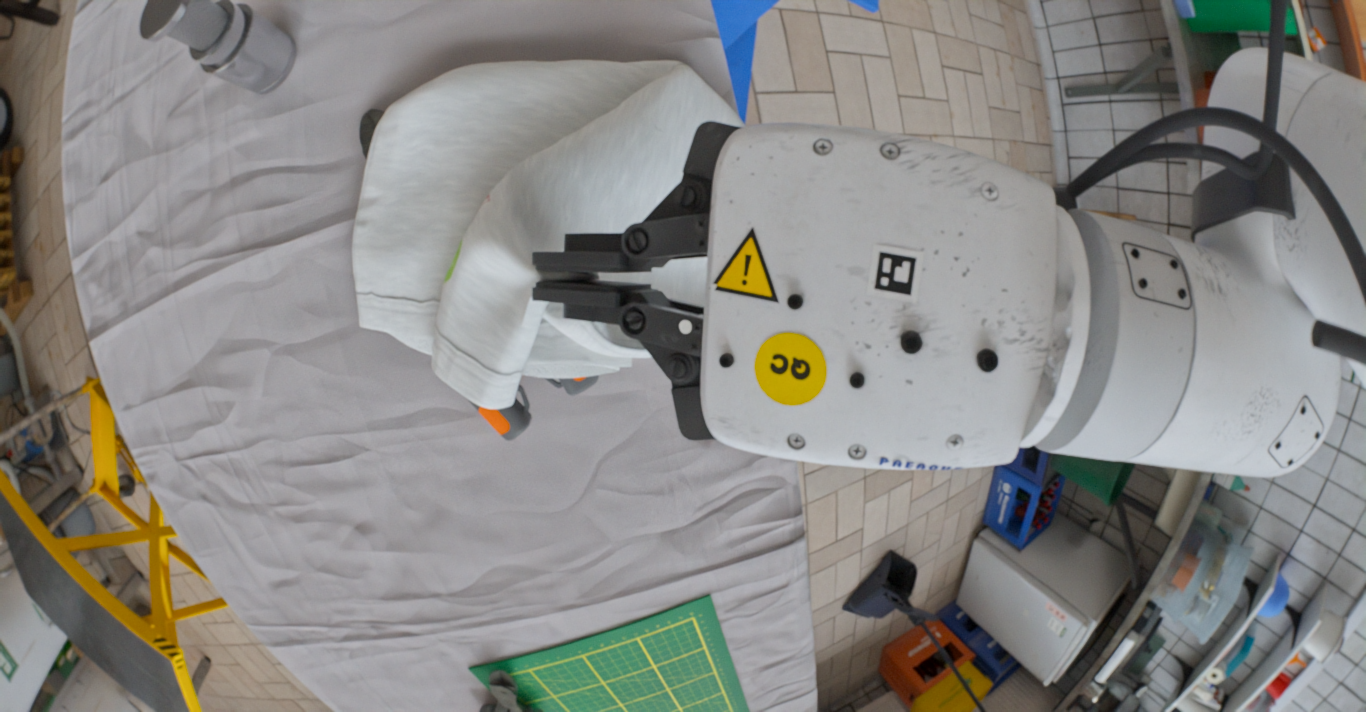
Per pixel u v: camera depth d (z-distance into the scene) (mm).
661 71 197
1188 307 61
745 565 328
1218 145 57
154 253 122
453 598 257
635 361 251
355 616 234
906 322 102
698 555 311
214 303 152
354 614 234
